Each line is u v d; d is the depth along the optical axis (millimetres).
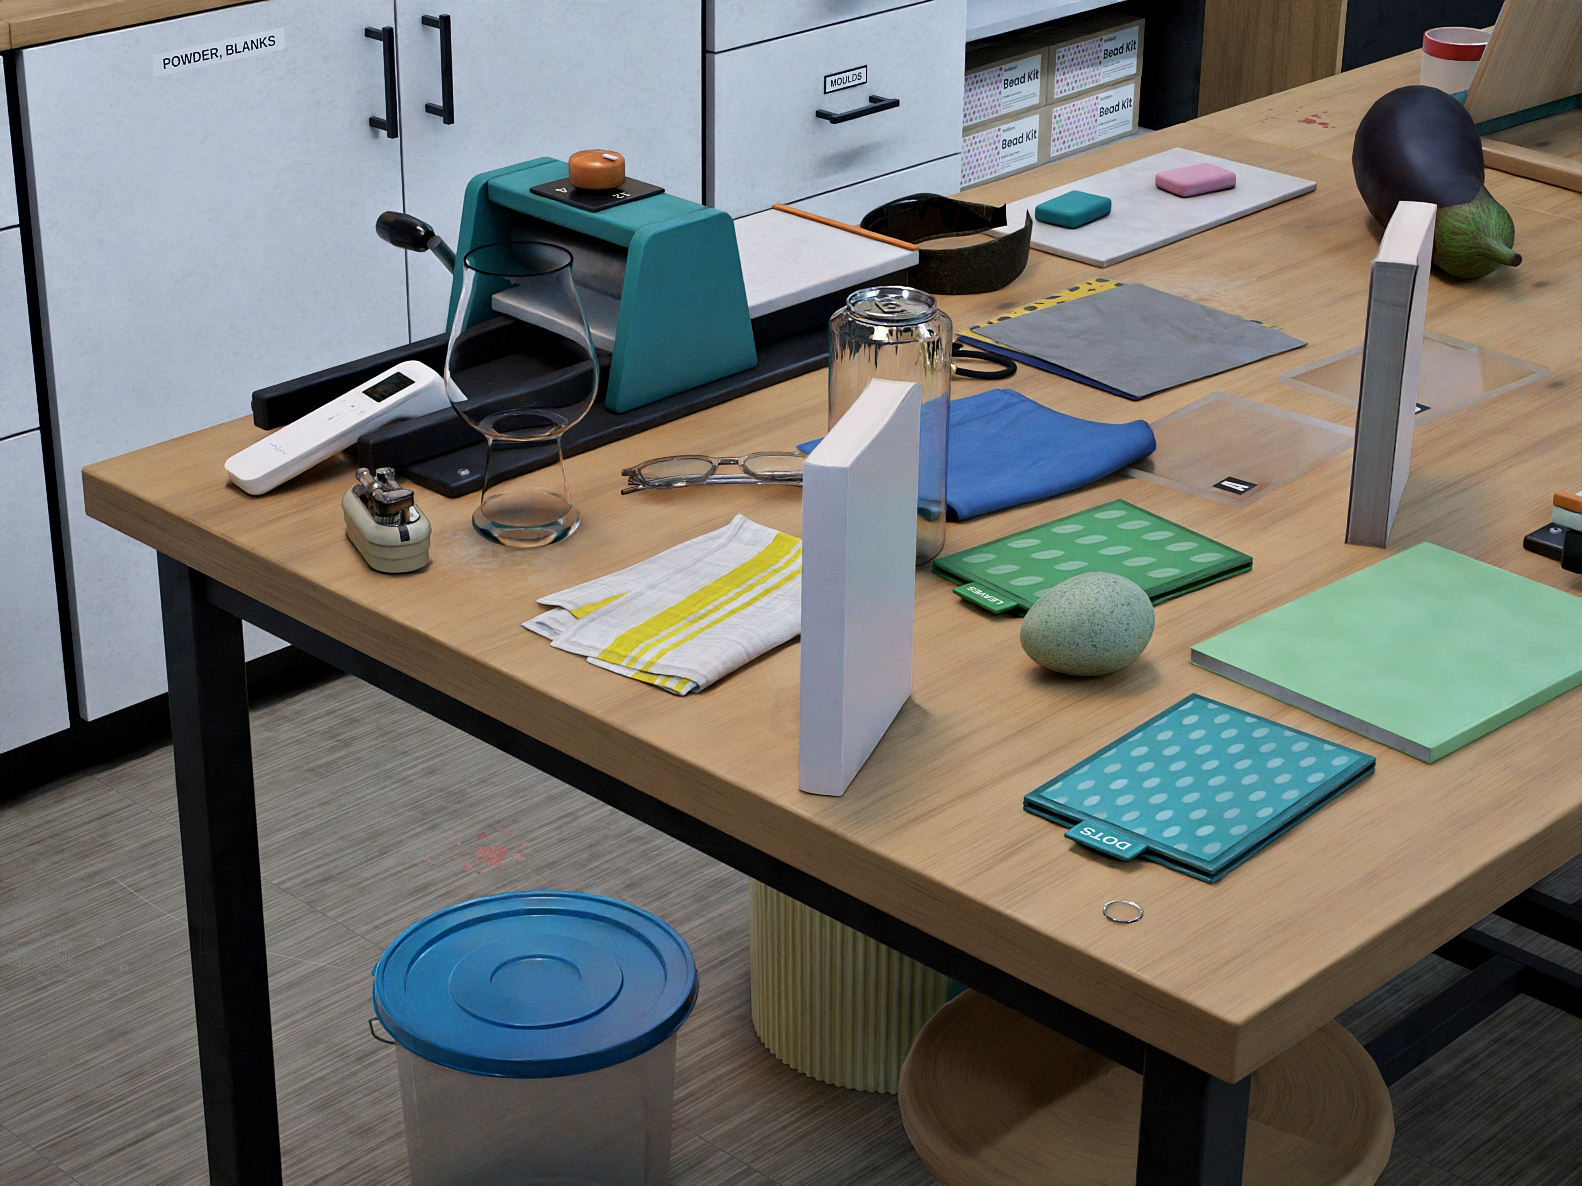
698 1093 2915
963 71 4181
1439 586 1819
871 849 1543
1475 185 2366
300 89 3359
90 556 3344
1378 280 1826
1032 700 1696
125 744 3551
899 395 1604
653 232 2033
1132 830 1543
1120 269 2389
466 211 2146
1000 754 1636
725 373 2127
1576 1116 2896
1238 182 2579
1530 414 2109
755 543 1868
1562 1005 2695
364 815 3411
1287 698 1695
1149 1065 1489
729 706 1685
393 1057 2966
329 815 3410
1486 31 2872
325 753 3546
